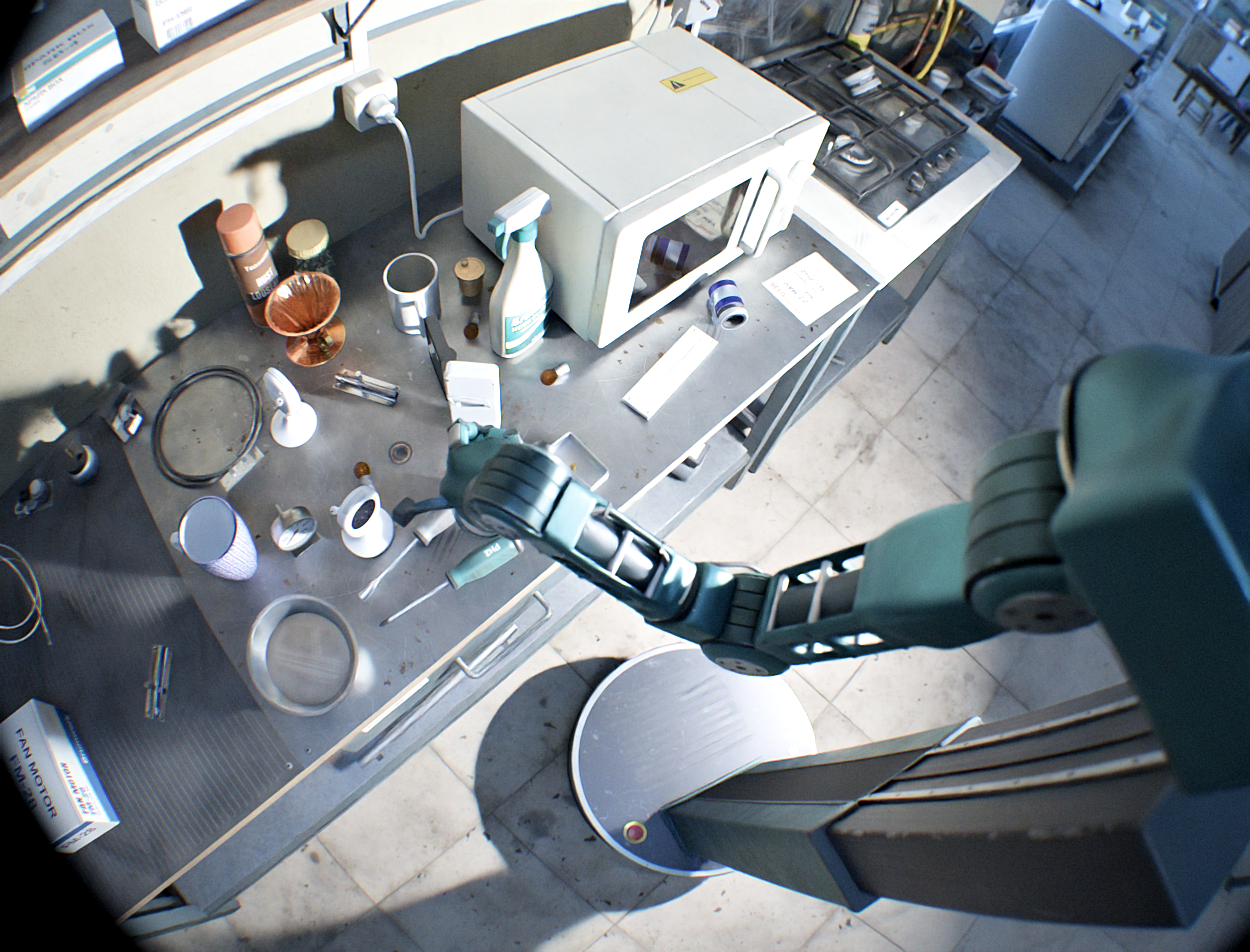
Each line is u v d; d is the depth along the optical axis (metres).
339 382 0.896
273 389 0.759
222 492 0.774
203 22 0.455
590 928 1.261
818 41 1.702
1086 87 2.847
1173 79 5.734
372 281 0.997
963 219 1.835
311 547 0.774
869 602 0.462
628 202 0.817
